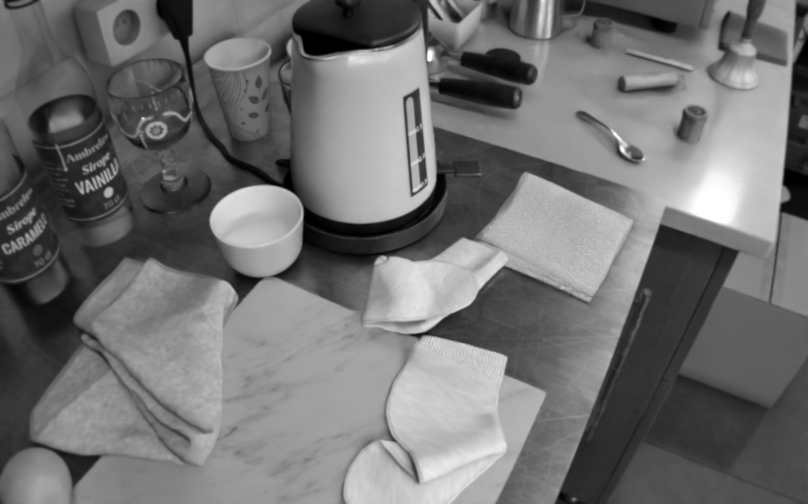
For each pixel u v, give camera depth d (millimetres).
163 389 512
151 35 706
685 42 1072
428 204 689
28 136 662
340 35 553
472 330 598
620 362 836
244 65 805
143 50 770
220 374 542
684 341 905
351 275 648
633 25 1114
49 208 692
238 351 577
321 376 559
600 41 1033
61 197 626
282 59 1018
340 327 597
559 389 550
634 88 938
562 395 546
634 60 1019
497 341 588
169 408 505
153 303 614
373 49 545
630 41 1068
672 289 857
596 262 649
